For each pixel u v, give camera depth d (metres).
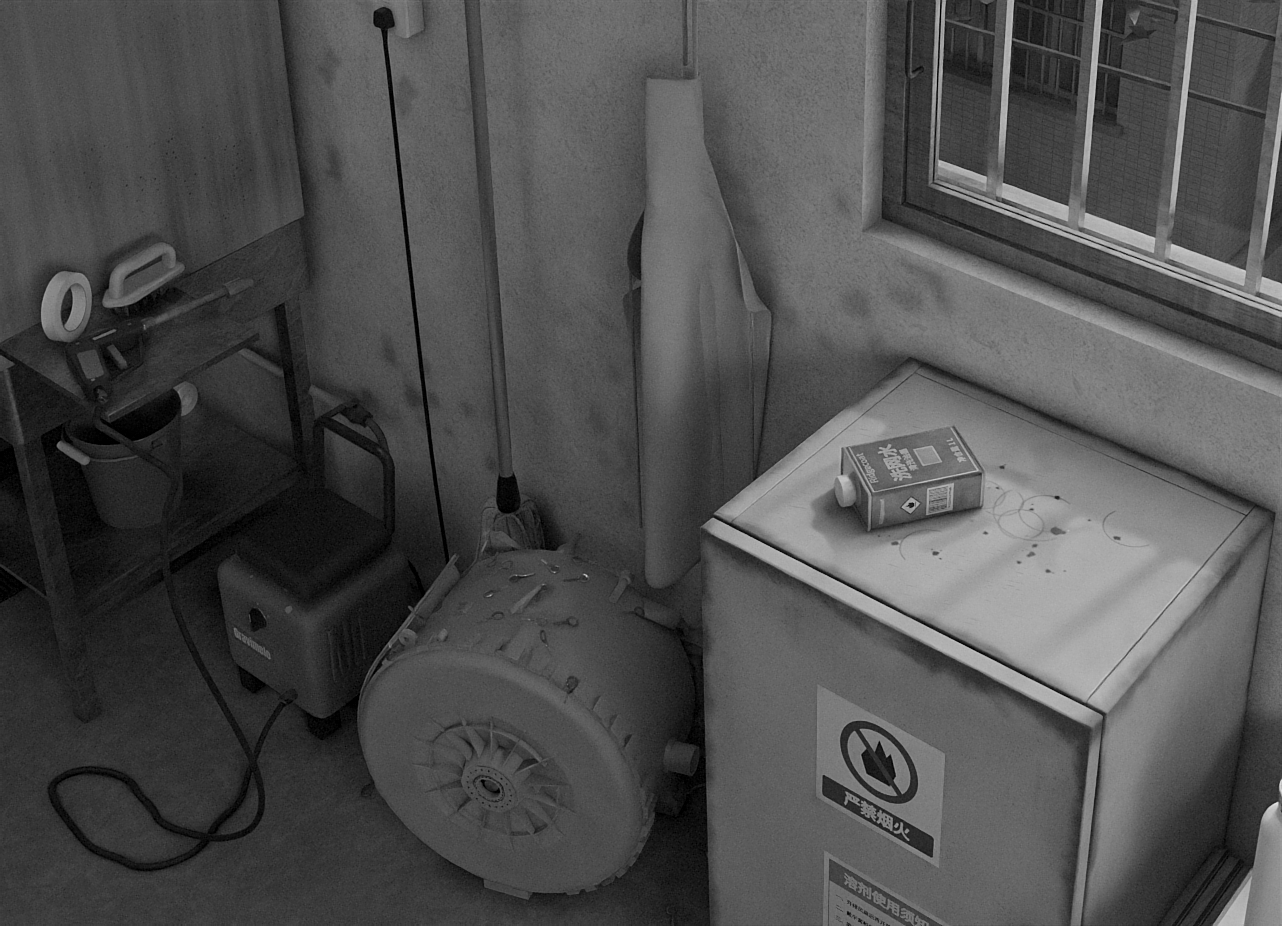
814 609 2.482
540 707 3.108
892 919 2.625
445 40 3.324
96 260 3.369
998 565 2.505
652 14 2.997
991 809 2.419
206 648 3.862
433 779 3.265
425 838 3.342
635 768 3.133
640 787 3.152
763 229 3.023
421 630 3.263
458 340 3.625
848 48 2.782
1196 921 2.723
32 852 3.397
